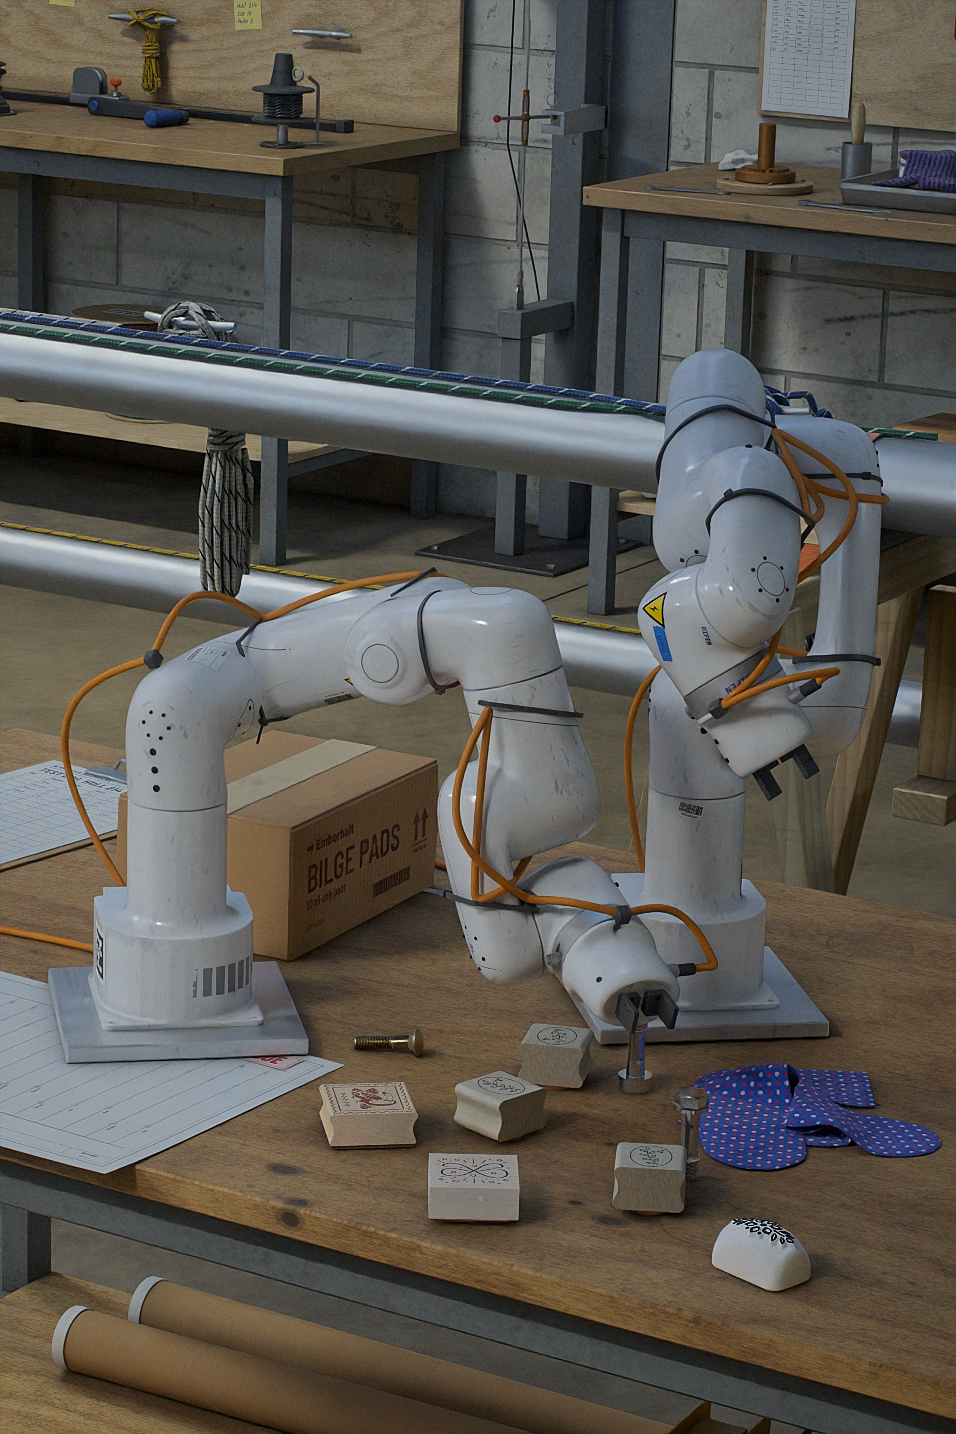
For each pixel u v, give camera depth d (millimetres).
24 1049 2939
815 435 3005
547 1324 2614
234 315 8960
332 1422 3522
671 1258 2586
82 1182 2809
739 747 2829
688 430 2909
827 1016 3078
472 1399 3553
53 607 7750
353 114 8623
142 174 8152
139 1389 3645
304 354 4979
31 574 5816
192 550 8310
